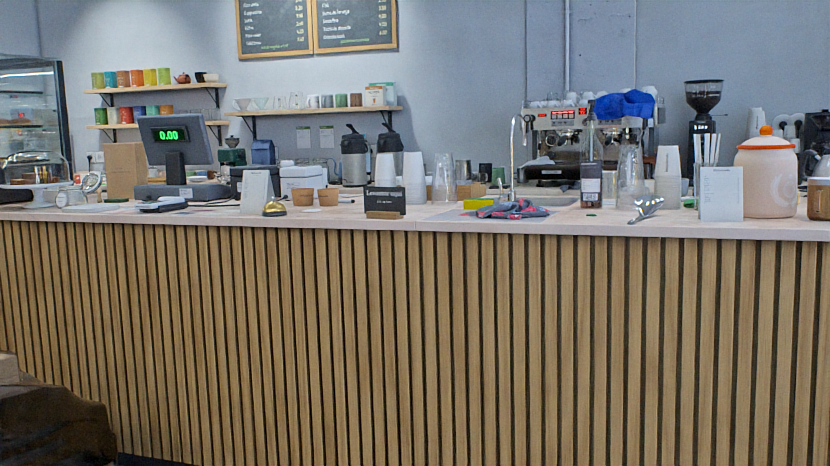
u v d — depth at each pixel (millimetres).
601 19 4403
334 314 2456
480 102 4759
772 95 4143
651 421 2123
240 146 5468
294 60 5204
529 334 2220
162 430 2803
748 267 1971
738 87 4200
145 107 5635
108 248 2773
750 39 4143
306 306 2518
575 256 2158
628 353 2120
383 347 2432
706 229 1963
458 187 2796
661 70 4336
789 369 1970
